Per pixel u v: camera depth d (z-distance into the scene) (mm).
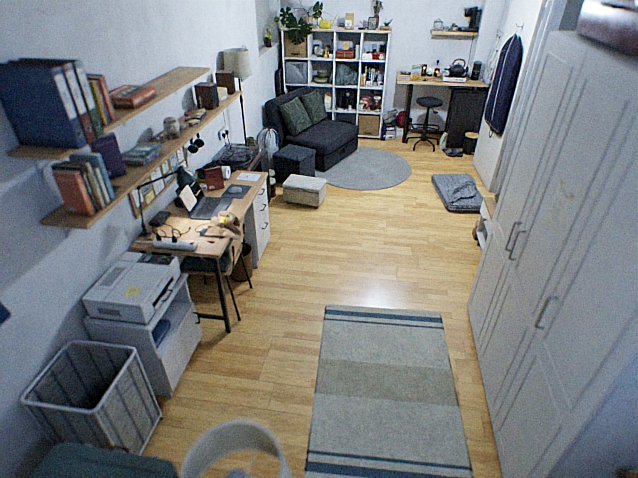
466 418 2397
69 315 2120
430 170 5209
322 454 2216
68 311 2110
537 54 3821
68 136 1659
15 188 1730
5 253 1711
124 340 2241
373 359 2742
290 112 5073
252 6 4481
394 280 3425
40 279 1909
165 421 2376
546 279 1773
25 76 1537
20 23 1681
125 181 2199
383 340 2879
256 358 2753
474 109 5485
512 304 2149
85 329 2253
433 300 3225
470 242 3887
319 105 5525
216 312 3109
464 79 5279
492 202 3517
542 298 1795
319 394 2521
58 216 1900
